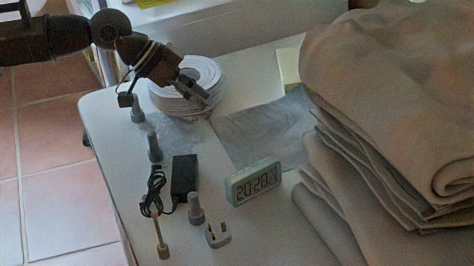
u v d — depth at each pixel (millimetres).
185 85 1409
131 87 1387
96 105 1771
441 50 1213
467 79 1163
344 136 1286
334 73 1195
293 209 1466
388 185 1177
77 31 1308
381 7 1314
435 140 1060
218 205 1493
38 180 2723
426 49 1221
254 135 1633
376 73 1158
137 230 1462
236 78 1800
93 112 1752
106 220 2543
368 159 1282
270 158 1484
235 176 1454
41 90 3137
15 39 1304
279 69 1779
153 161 1598
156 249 1421
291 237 1413
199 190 1529
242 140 1628
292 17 1939
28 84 3178
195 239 1431
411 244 1177
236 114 1690
